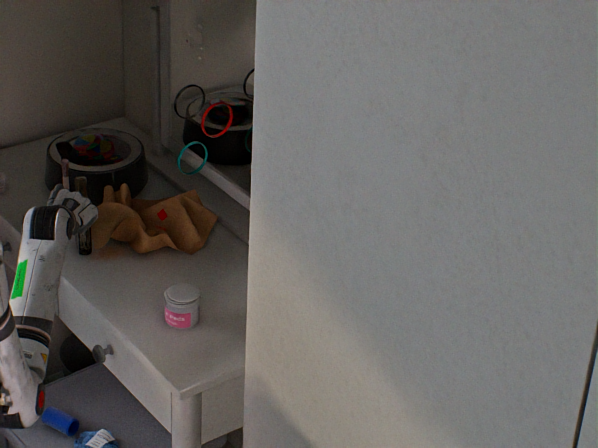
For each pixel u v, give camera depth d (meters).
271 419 1.570
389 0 1.165
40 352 1.995
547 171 1.064
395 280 1.280
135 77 2.861
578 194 1.042
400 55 1.175
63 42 2.767
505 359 1.176
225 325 2.253
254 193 1.452
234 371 2.152
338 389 1.425
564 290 1.087
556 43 1.015
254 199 1.455
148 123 2.873
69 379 2.609
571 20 0.996
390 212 1.255
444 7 1.109
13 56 2.707
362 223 1.298
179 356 2.172
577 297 1.077
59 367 3.178
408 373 1.307
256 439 1.616
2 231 2.580
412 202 1.222
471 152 1.133
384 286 1.298
